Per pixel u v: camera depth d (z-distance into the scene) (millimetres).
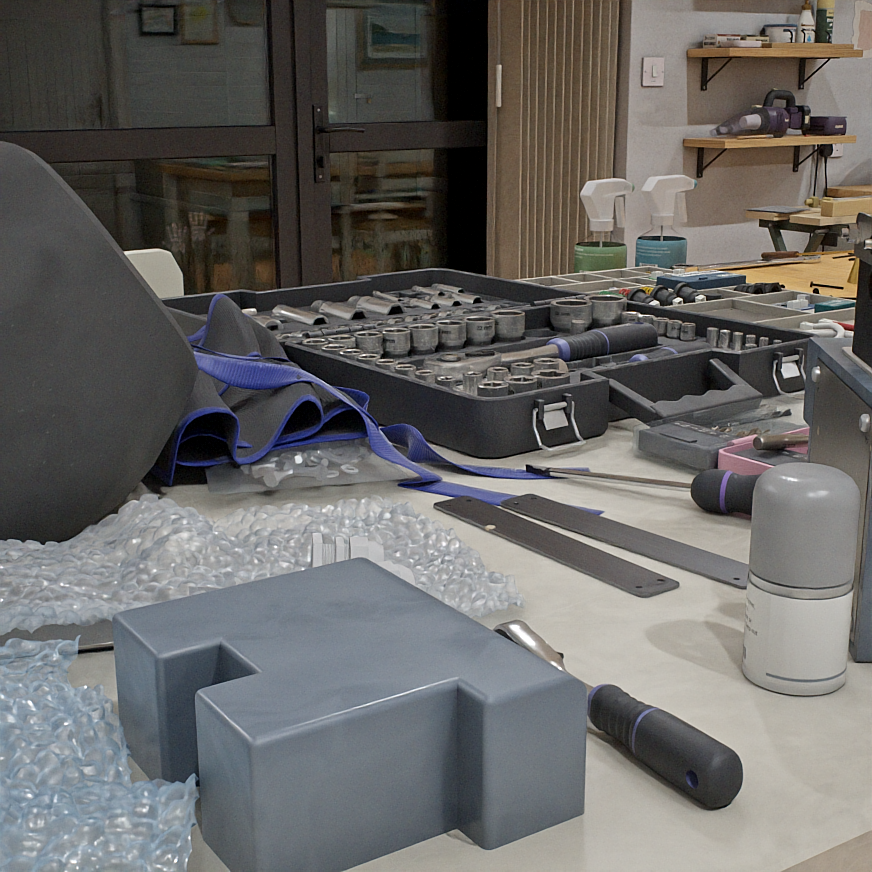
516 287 1439
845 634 570
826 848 461
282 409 882
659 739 496
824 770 509
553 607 667
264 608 519
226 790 438
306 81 3750
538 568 721
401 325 1186
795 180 4606
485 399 913
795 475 559
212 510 820
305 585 542
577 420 963
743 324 1196
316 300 1422
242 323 1095
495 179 4046
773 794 492
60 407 720
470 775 458
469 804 461
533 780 461
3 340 700
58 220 714
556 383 973
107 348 733
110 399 736
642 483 839
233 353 1058
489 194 4053
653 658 608
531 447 941
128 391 742
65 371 720
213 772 446
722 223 4459
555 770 467
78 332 723
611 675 591
